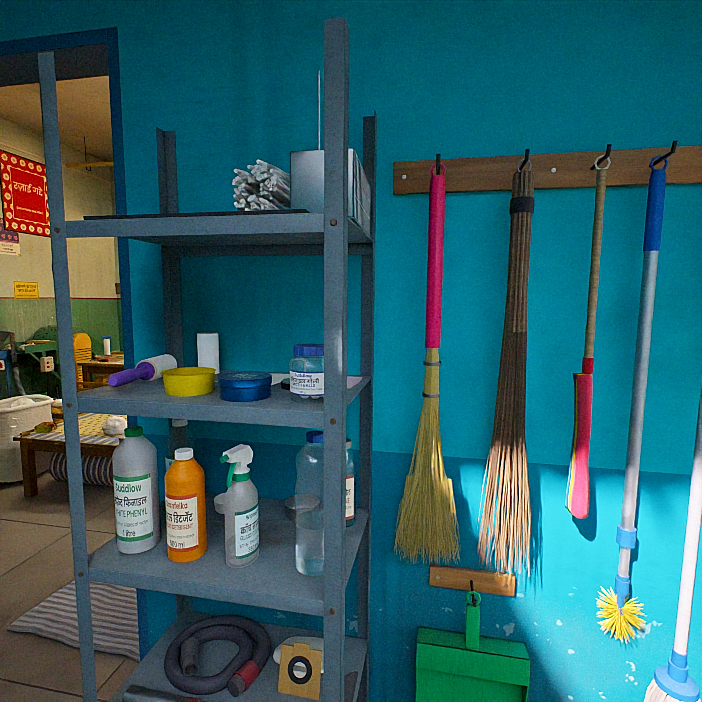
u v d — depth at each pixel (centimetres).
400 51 96.9
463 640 103.1
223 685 98.1
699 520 87.9
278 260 107.9
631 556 99.6
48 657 161.2
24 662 158.9
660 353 93.7
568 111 91.9
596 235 86.0
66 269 78.5
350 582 114.0
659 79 88.1
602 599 97.3
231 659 107.5
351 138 101.1
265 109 104.2
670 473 96.0
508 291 90.6
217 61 105.2
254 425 114.3
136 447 88.6
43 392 481.8
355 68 99.2
